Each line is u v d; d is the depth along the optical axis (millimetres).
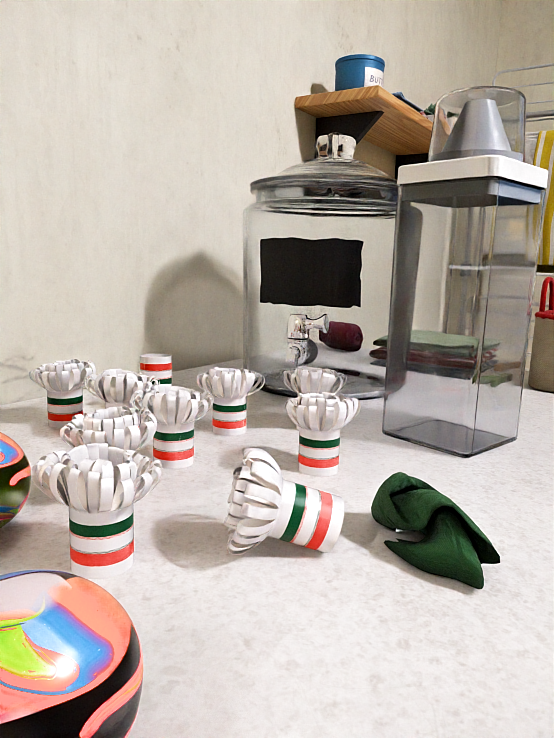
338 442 458
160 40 787
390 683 231
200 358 942
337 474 460
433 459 505
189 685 226
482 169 467
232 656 243
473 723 212
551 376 798
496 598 294
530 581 311
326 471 454
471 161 474
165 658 241
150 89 783
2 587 179
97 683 166
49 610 172
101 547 295
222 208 941
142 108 776
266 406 672
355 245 660
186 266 887
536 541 358
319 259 664
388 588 299
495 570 321
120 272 779
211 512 382
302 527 316
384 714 215
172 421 447
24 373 677
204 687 225
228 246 966
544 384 805
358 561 326
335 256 661
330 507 323
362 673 236
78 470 278
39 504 385
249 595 288
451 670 240
